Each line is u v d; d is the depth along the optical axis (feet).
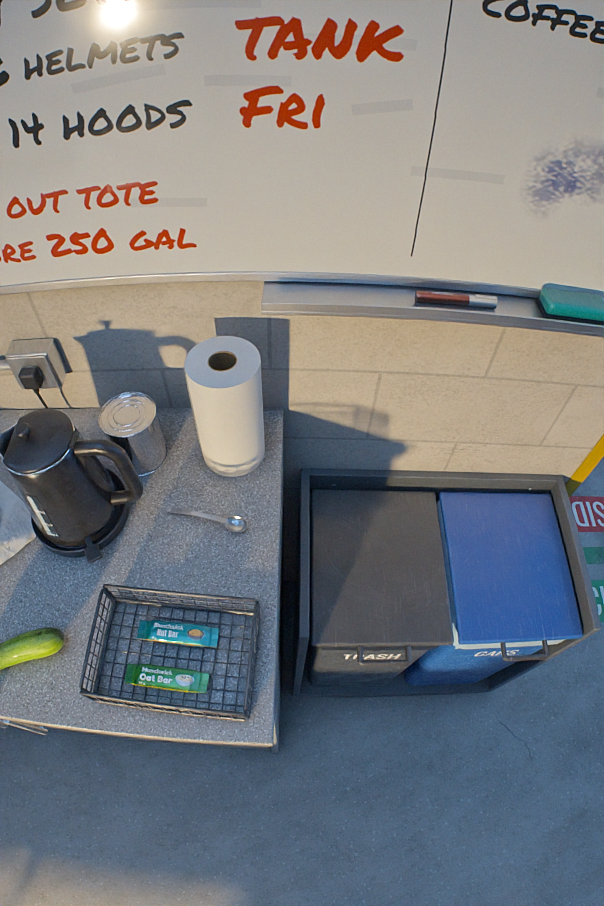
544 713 4.931
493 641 3.276
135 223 2.170
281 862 4.238
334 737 4.908
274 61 1.554
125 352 2.934
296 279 2.424
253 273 2.401
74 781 4.623
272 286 2.438
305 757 4.803
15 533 2.753
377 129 1.773
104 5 1.334
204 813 4.498
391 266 2.346
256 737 2.256
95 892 4.016
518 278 2.333
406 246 2.243
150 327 2.771
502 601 3.423
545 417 3.285
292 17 1.406
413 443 3.605
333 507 3.854
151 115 1.734
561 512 3.747
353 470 3.889
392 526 3.762
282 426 3.245
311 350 2.900
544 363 2.865
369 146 1.839
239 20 1.418
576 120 1.611
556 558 3.589
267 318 2.710
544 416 3.277
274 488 2.994
